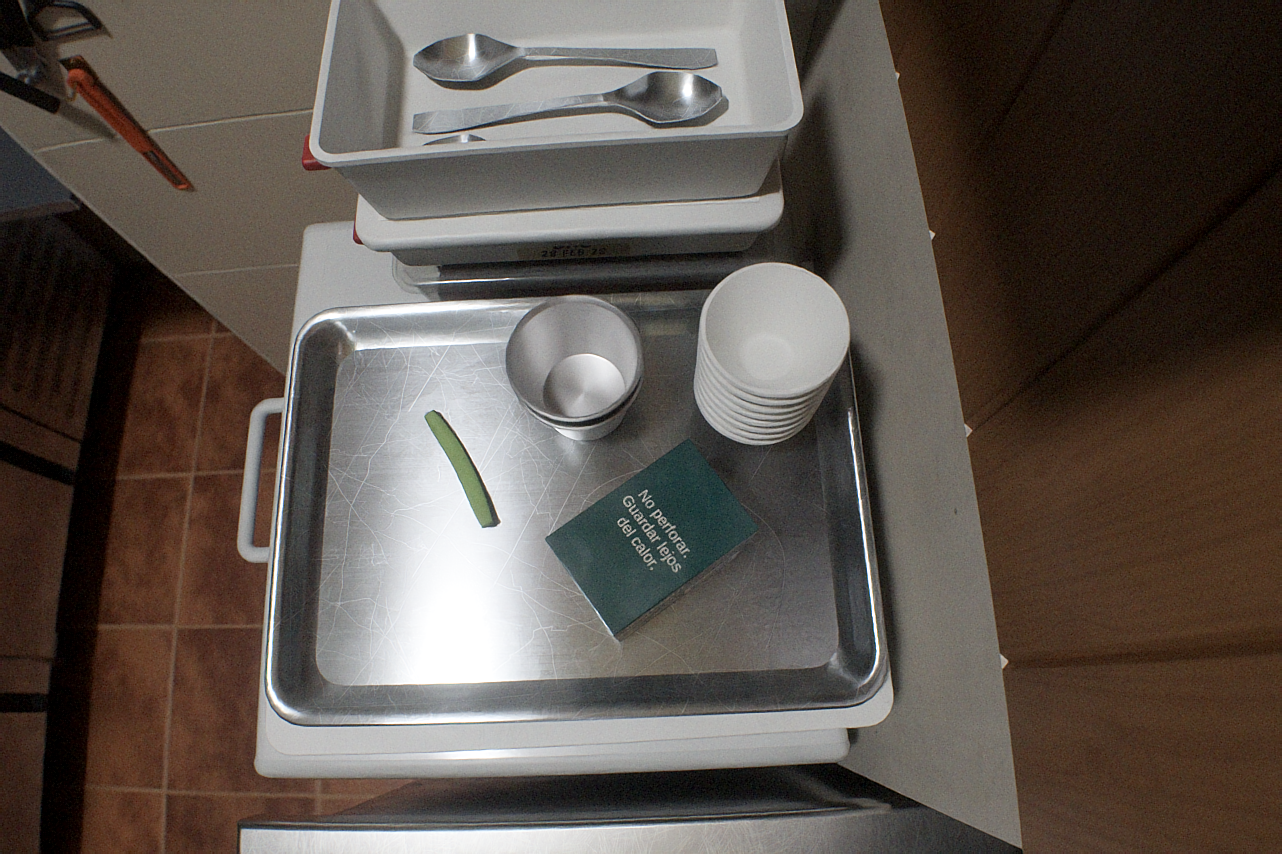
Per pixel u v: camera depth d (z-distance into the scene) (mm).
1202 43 193
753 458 462
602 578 371
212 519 1516
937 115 398
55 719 1401
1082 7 252
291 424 452
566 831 525
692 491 382
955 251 389
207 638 1448
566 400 454
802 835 522
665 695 412
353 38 423
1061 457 296
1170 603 229
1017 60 305
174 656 1439
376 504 457
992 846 516
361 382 480
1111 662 265
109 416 1585
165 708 1409
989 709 370
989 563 367
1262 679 188
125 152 746
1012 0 302
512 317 478
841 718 436
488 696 418
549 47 465
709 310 364
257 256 968
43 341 1406
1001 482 351
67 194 796
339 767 556
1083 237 270
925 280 434
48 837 1335
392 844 523
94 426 1579
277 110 715
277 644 416
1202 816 210
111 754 1383
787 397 359
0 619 1156
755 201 449
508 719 403
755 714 437
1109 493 263
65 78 633
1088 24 250
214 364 1616
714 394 382
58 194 796
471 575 444
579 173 409
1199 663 215
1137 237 237
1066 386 289
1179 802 222
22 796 1157
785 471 460
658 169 410
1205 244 204
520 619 437
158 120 707
